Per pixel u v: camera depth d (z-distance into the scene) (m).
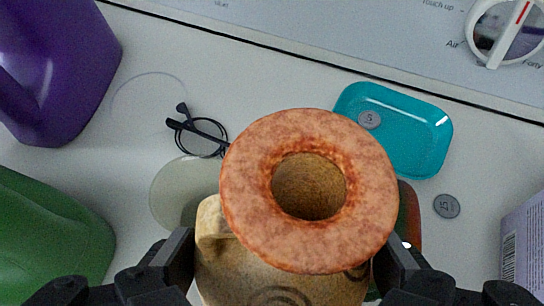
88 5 0.369
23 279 0.265
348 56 0.416
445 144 0.357
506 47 0.324
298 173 0.122
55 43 0.341
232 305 0.140
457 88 0.396
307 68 0.426
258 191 0.099
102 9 0.476
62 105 0.358
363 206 0.099
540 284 0.258
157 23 0.462
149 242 0.338
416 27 0.371
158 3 0.457
